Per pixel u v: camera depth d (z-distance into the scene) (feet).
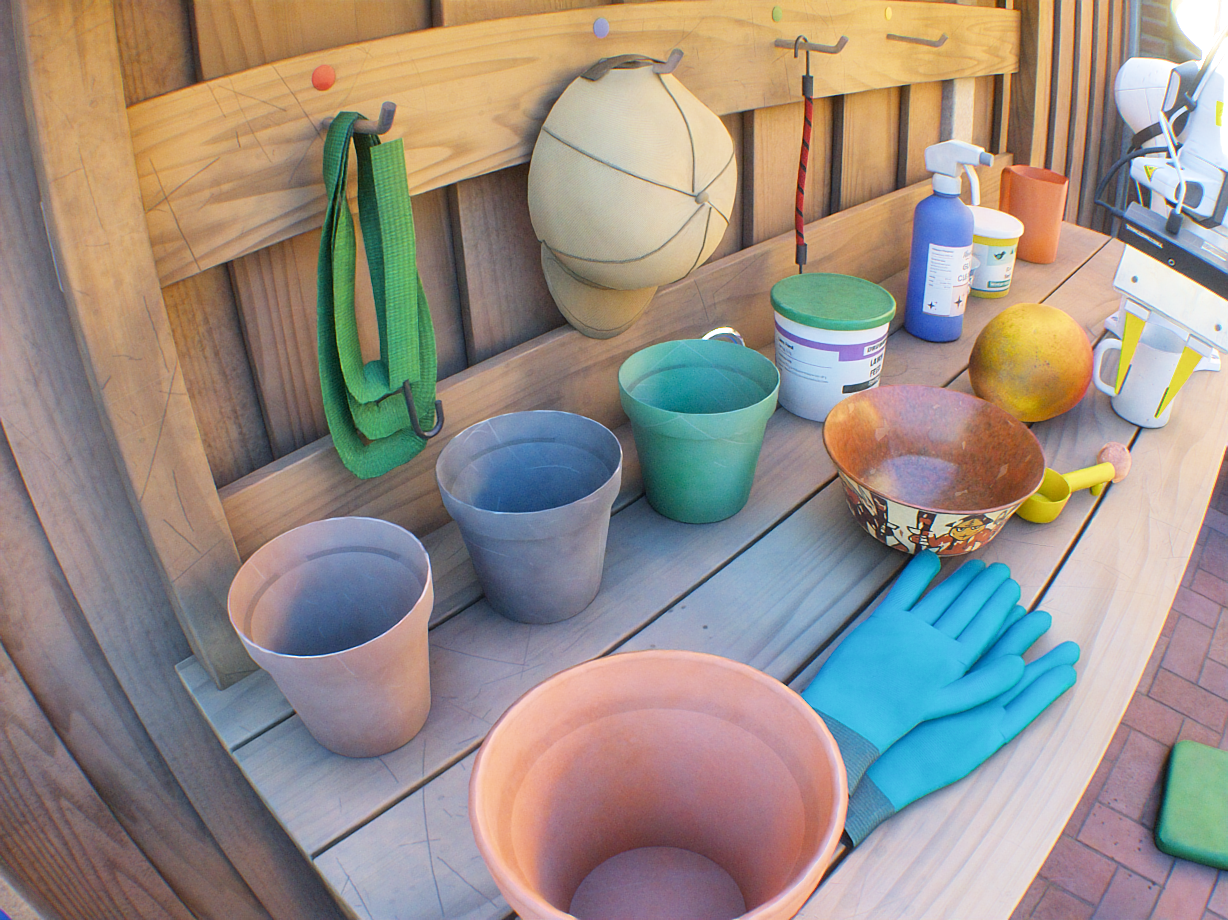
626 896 1.412
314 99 1.648
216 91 1.478
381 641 1.515
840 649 1.813
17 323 1.473
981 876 1.392
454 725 1.811
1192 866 3.625
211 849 2.431
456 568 2.256
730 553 2.261
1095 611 1.957
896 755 1.605
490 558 1.943
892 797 1.533
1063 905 3.653
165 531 1.644
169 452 1.593
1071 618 1.947
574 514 1.843
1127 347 2.291
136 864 2.143
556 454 2.182
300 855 2.667
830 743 1.163
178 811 2.287
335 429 1.914
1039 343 2.520
